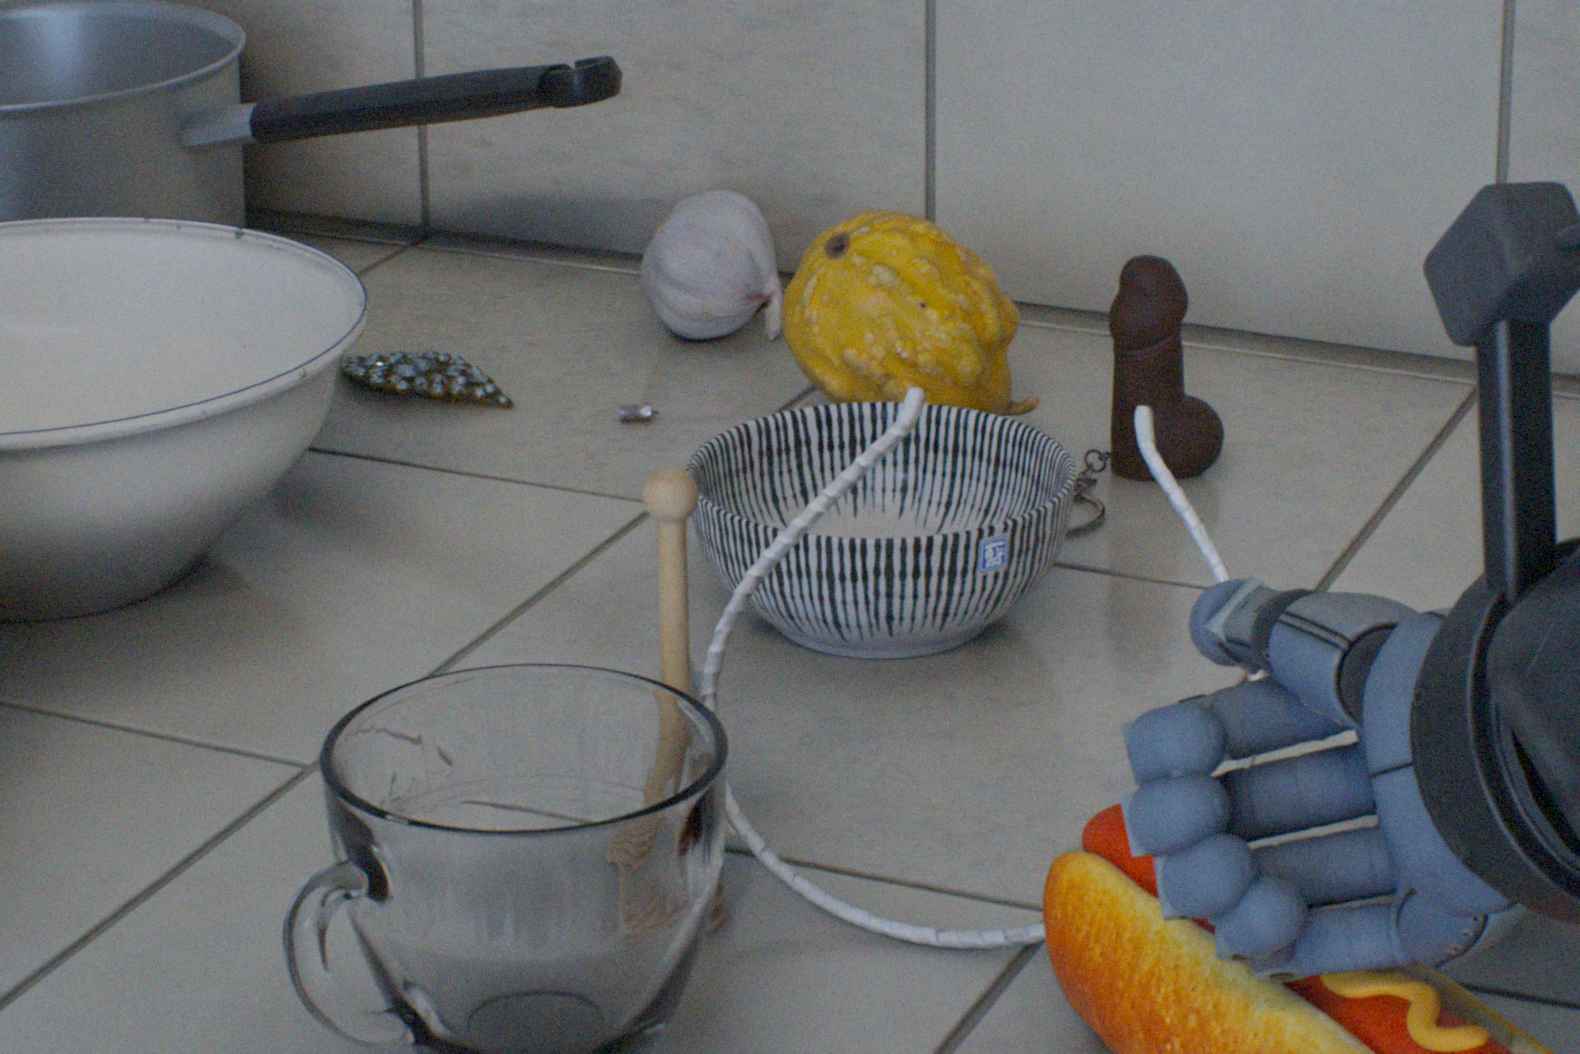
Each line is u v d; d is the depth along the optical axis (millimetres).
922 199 1253
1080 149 1222
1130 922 747
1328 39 1171
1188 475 1098
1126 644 982
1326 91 1178
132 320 1109
